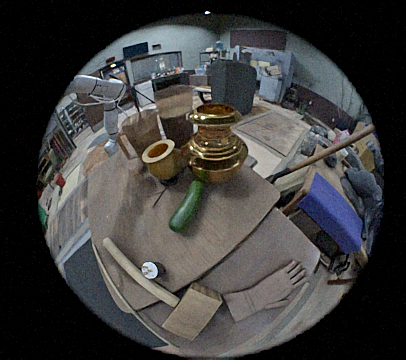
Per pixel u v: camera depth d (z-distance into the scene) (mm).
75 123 2619
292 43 1116
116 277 185
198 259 238
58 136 1247
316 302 366
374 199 171
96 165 1390
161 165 281
